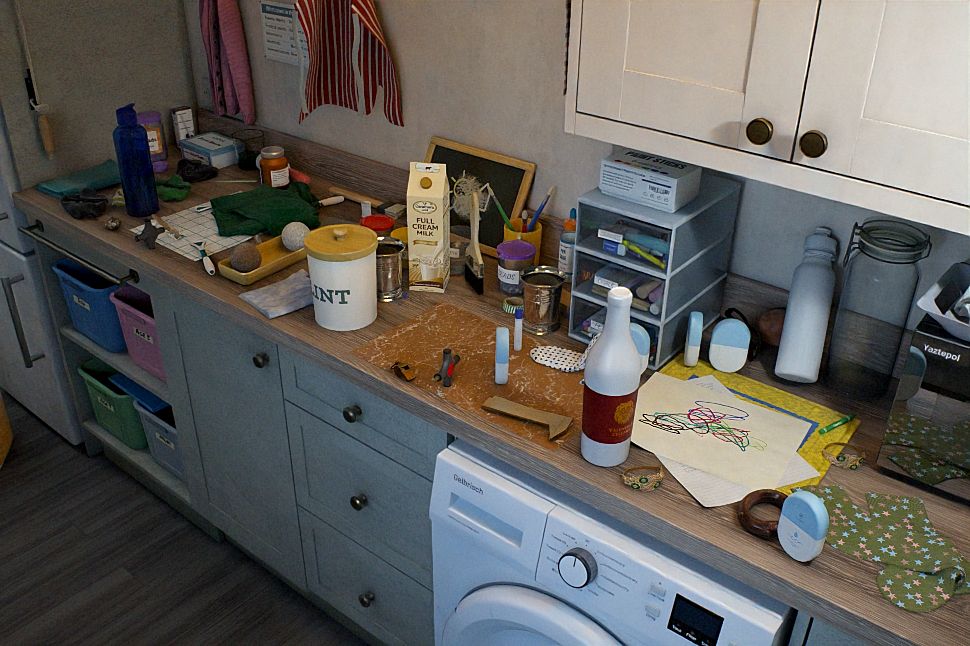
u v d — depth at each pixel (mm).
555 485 1363
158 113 2471
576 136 1843
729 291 1729
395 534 1759
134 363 2334
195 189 2322
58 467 2734
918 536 1211
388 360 1602
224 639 2171
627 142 1373
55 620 2206
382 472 1695
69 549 2426
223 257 1966
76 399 2620
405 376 1537
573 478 1332
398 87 2114
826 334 1631
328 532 1924
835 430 1426
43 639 2152
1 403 2707
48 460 2763
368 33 2092
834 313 1605
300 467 1891
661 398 1498
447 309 1770
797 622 1190
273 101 2436
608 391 1273
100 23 2351
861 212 1522
